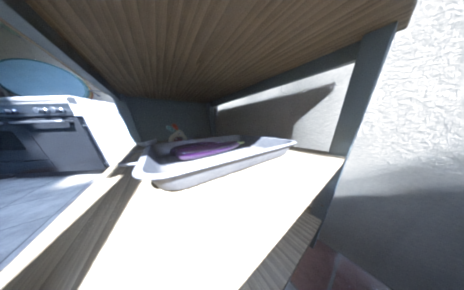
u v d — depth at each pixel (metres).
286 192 0.129
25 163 0.879
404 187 0.224
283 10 0.140
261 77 0.345
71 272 0.064
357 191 0.283
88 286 0.058
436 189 0.198
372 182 0.258
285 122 0.386
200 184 0.153
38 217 0.547
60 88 1.643
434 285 0.226
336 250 0.362
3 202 0.673
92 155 0.883
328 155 0.259
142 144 0.433
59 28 0.154
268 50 0.217
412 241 0.234
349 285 0.287
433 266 0.221
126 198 0.128
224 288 0.055
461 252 0.194
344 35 0.185
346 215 0.315
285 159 0.241
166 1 0.125
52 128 0.793
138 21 0.148
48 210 0.593
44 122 0.719
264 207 0.107
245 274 0.063
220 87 0.426
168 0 0.124
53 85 1.604
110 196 0.133
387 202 0.248
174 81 0.352
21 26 0.117
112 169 0.219
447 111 0.174
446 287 0.216
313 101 0.307
